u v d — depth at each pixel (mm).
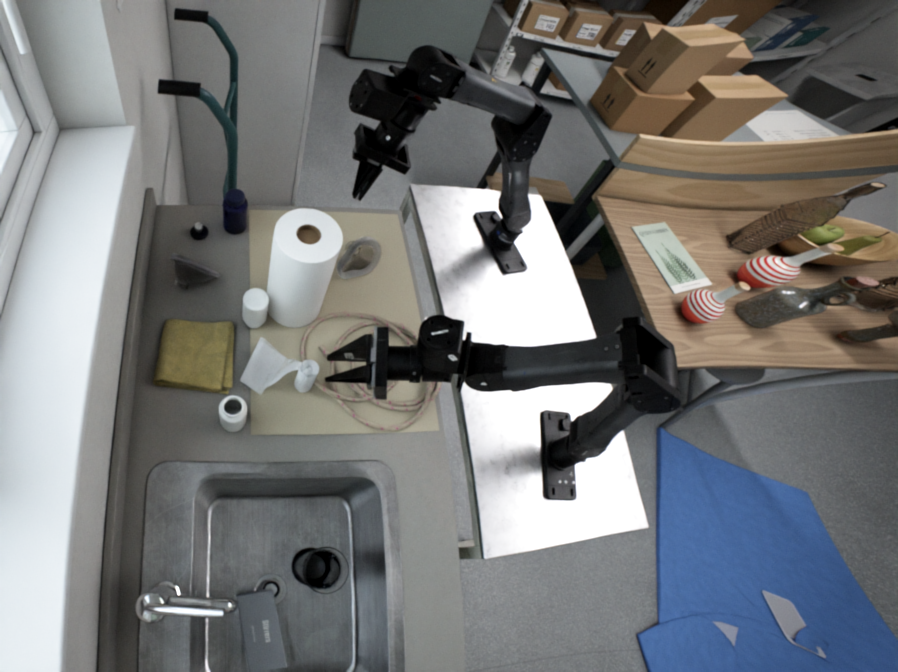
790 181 1223
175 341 865
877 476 1571
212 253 982
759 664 1265
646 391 454
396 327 889
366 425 800
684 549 1416
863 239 1133
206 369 842
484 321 936
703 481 1531
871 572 1412
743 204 1315
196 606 527
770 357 1035
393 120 691
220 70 1323
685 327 1083
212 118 1492
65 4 575
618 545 1439
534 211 1095
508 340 914
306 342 883
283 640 770
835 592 1372
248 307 821
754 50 2327
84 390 557
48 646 415
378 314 913
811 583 1379
